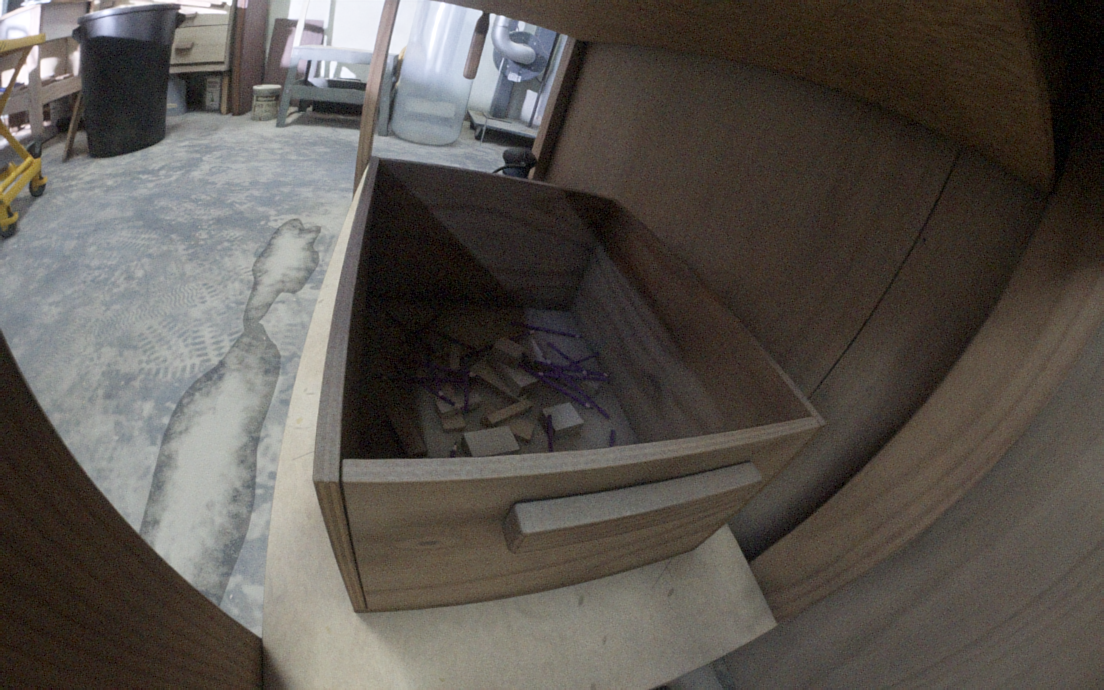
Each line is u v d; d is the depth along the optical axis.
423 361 0.506
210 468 0.443
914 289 0.284
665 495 0.212
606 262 0.597
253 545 0.397
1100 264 0.086
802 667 0.316
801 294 0.420
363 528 0.171
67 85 0.905
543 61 2.231
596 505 0.196
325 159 1.496
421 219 0.522
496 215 0.550
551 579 0.305
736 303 0.522
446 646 0.266
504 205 0.543
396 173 0.471
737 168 0.518
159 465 0.409
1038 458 0.145
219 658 0.137
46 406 0.347
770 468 0.291
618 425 0.517
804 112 0.399
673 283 0.459
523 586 0.299
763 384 0.334
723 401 0.379
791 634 0.348
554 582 0.315
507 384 0.496
